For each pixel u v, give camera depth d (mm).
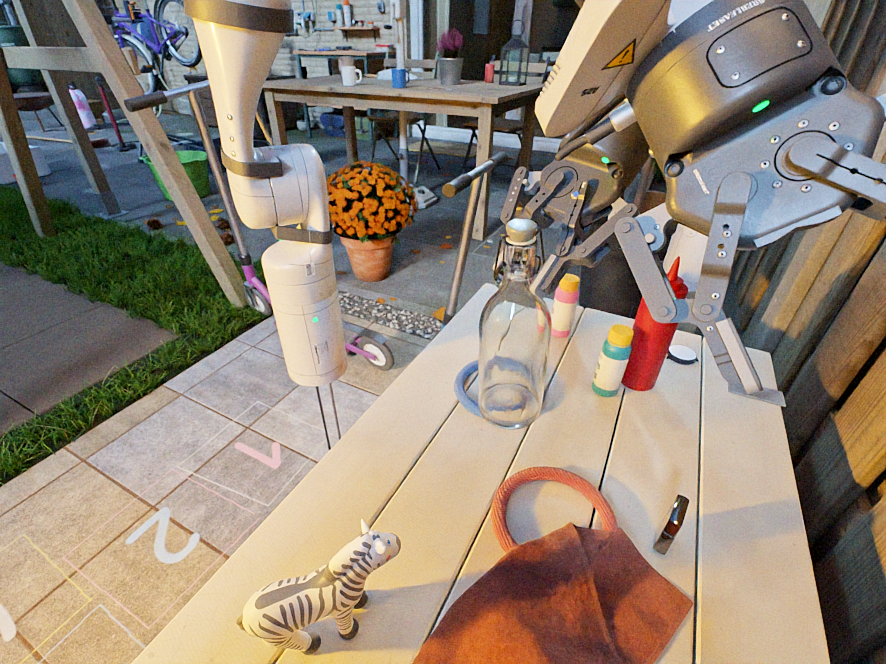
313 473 516
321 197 504
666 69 190
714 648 369
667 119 196
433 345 736
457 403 630
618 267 1594
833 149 171
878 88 831
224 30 377
